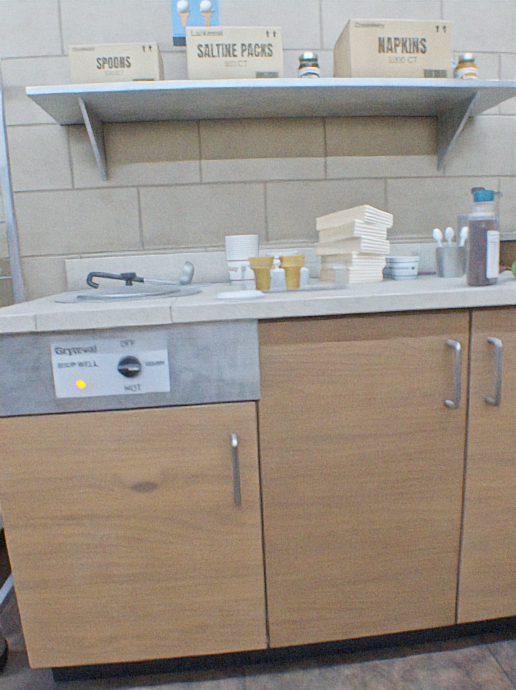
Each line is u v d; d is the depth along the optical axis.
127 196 1.563
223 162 1.572
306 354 0.988
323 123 1.579
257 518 1.039
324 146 1.592
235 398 0.988
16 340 0.929
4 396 0.945
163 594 1.051
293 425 1.011
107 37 1.475
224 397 0.985
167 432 0.989
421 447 1.046
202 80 1.247
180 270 1.599
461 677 1.103
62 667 1.134
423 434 1.041
